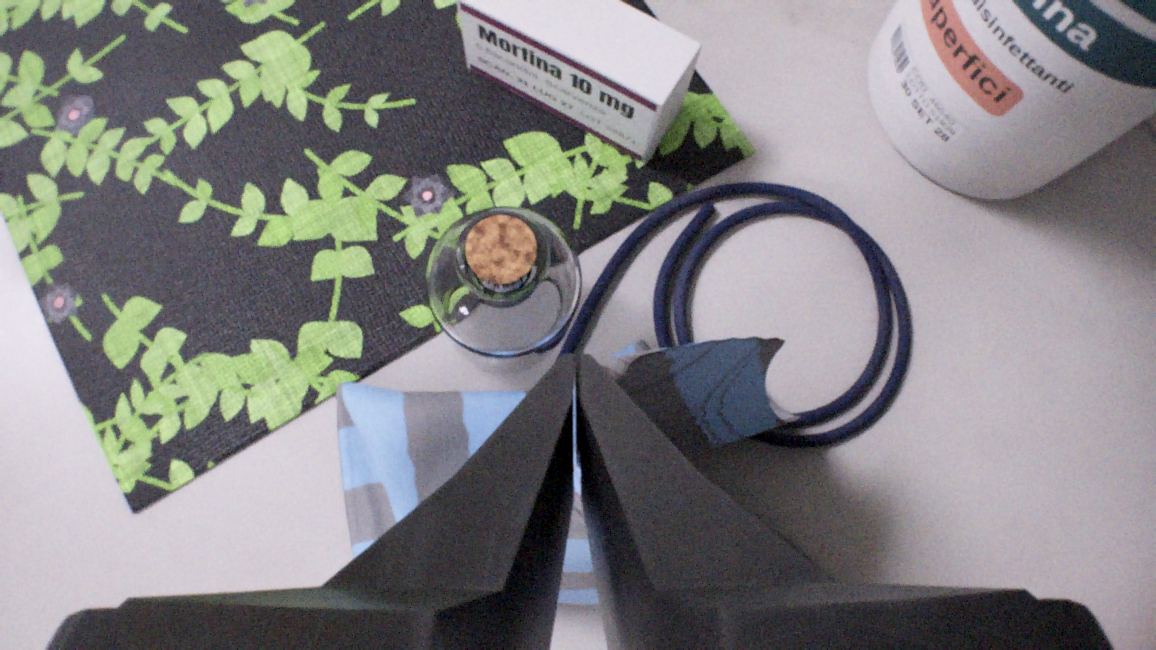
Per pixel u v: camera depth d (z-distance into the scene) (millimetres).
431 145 335
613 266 324
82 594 292
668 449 97
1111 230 348
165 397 308
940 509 318
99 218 321
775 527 313
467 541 79
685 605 61
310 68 339
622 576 89
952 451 323
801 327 330
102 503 300
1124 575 316
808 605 52
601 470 97
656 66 287
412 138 335
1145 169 355
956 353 331
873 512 316
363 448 308
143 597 51
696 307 329
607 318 326
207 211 324
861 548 313
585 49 287
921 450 322
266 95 335
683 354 159
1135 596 315
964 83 282
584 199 333
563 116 335
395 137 334
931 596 52
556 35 288
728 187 334
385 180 331
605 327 325
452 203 330
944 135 311
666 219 335
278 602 54
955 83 286
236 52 339
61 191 322
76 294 314
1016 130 283
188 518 301
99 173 325
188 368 311
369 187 330
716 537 80
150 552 298
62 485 300
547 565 98
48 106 330
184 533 300
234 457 307
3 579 291
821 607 52
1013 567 315
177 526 300
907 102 320
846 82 353
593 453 102
